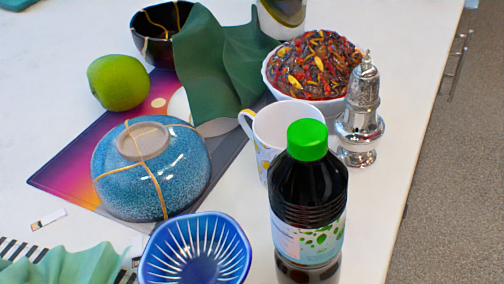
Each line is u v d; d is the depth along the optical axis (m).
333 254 0.385
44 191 0.568
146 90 0.639
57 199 0.557
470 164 1.674
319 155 0.319
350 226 0.499
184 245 0.477
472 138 1.764
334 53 0.570
